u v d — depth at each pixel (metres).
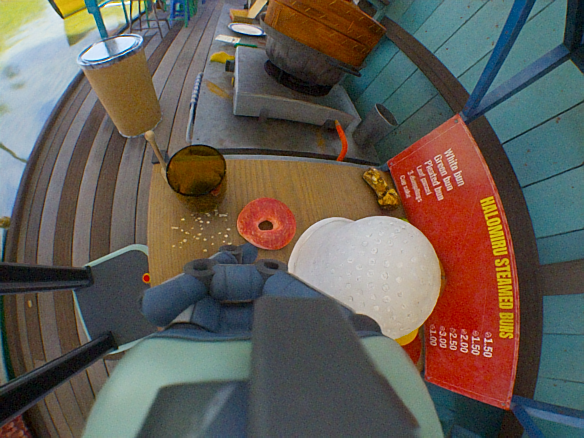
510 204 0.224
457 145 0.250
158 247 0.213
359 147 0.532
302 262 0.270
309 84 0.404
